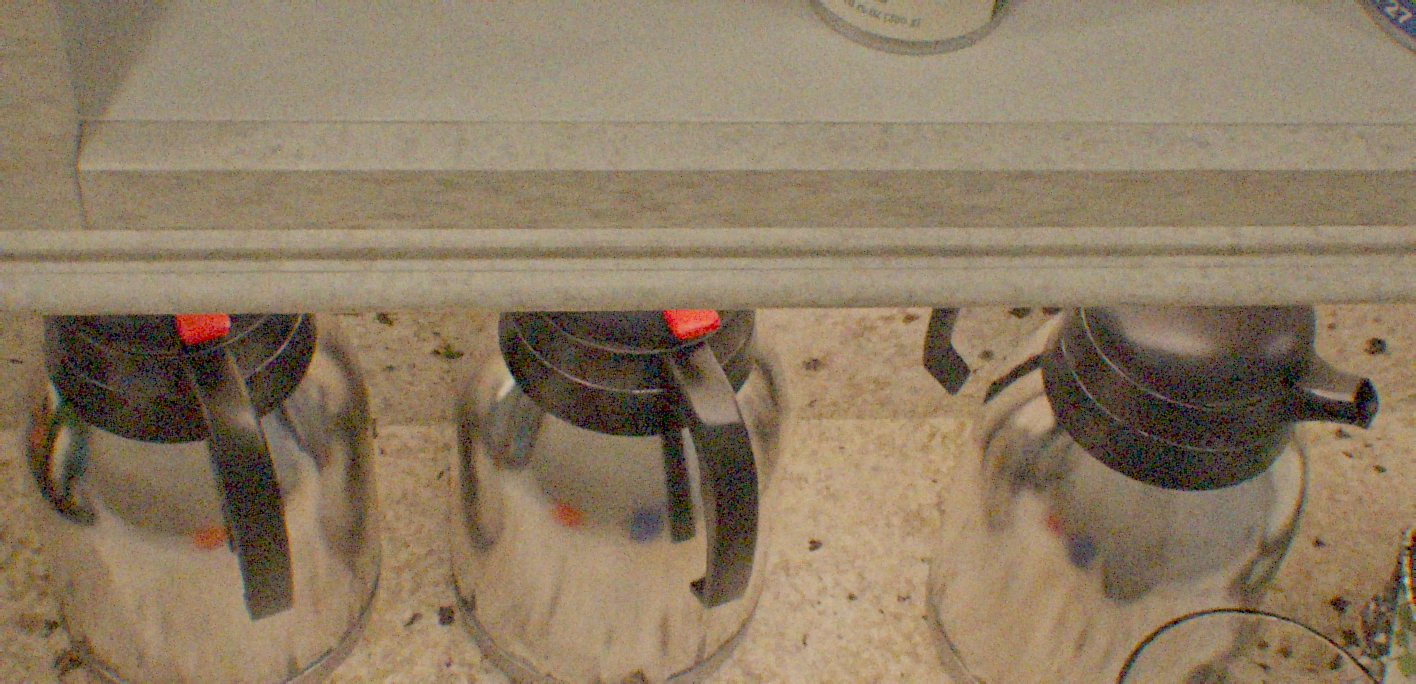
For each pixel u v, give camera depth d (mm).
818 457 1201
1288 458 977
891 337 1164
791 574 1150
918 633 1133
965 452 1052
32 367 957
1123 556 970
